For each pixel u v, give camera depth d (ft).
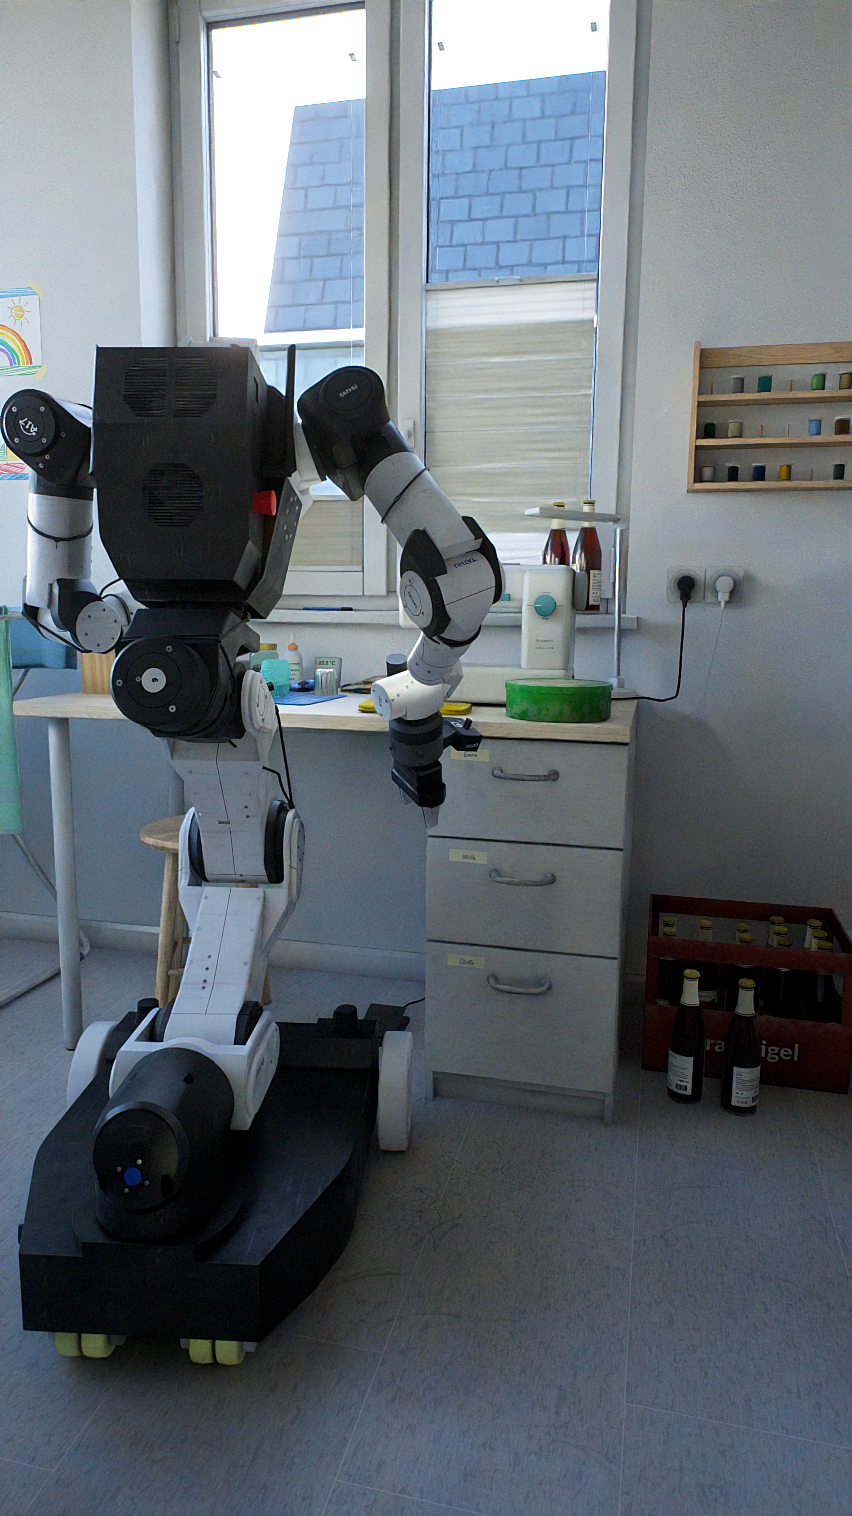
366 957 8.060
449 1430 3.667
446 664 4.556
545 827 5.585
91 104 7.567
